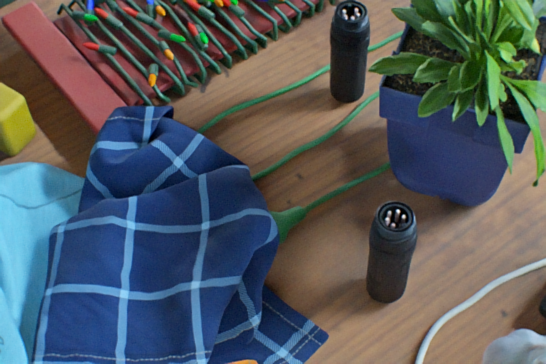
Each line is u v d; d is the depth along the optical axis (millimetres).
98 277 577
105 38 703
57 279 580
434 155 589
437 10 559
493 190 598
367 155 656
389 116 566
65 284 575
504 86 552
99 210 605
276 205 635
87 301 569
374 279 567
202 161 641
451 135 565
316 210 631
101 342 559
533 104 529
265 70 704
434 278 599
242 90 693
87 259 584
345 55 637
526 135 535
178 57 689
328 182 644
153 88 668
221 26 695
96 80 676
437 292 594
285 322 583
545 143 659
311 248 615
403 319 583
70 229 605
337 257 610
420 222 624
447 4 547
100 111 659
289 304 592
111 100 665
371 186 641
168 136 630
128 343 563
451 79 520
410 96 543
